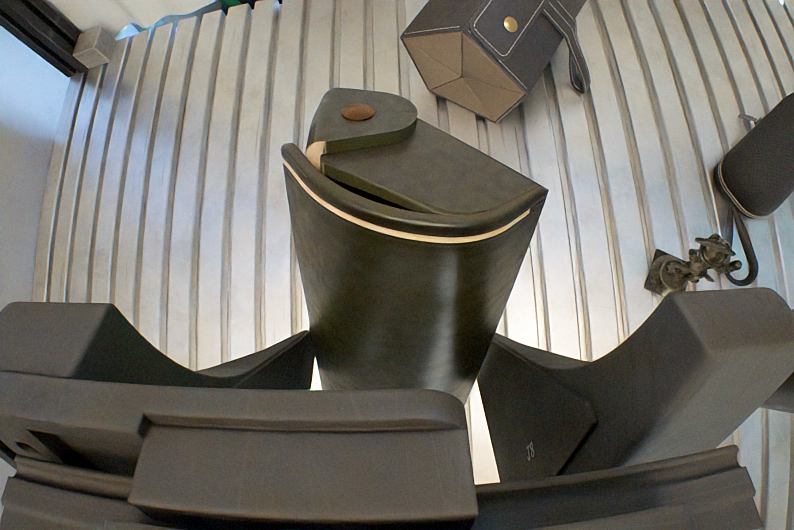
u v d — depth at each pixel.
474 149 0.094
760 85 0.387
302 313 0.383
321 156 0.088
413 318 0.100
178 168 0.423
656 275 0.355
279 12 0.464
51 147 0.544
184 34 0.459
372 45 0.430
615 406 0.063
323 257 0.097
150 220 0.415
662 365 0.051
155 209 0.417
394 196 0.083
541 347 0.371
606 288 0.364
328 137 0.087
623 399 0.061
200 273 0.399
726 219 0.364
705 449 0.063
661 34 0.416
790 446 0.326
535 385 0.096
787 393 0.212
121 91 0.453
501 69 0.315
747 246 0.342
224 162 0.418
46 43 0.396
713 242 0.243
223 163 0.418
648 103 0.392
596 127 0.394
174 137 0.432
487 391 0.140
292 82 0.429
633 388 0.058
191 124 0.432
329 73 0.427
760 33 0.401
